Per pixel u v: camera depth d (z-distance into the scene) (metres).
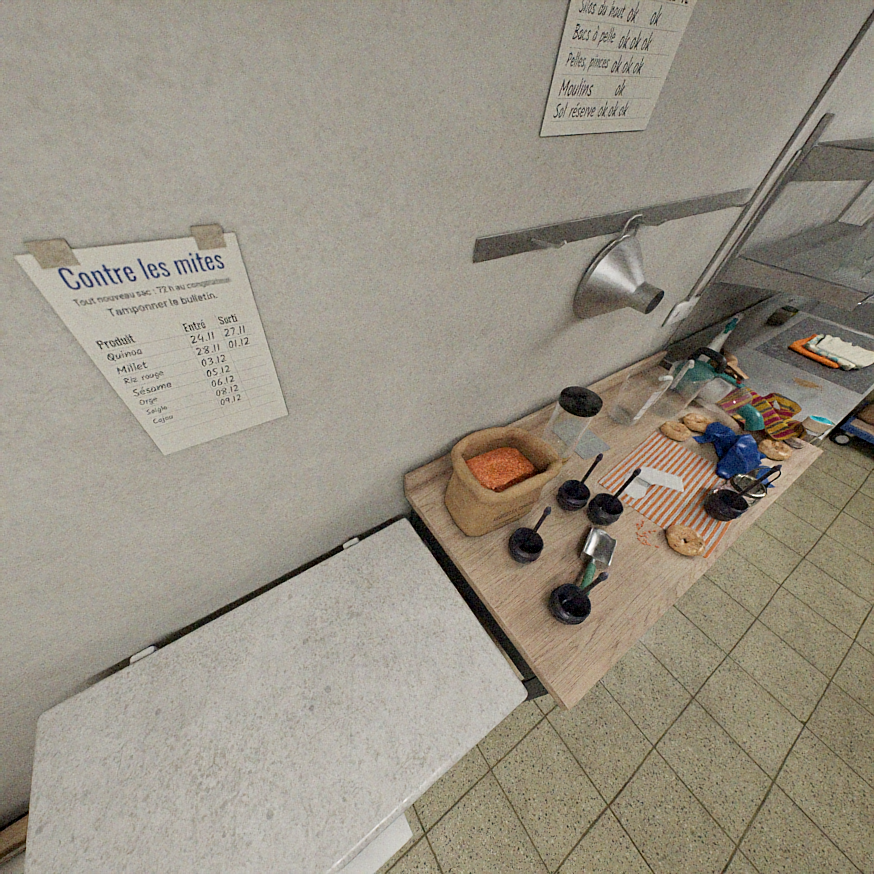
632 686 1.433
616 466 1.109
